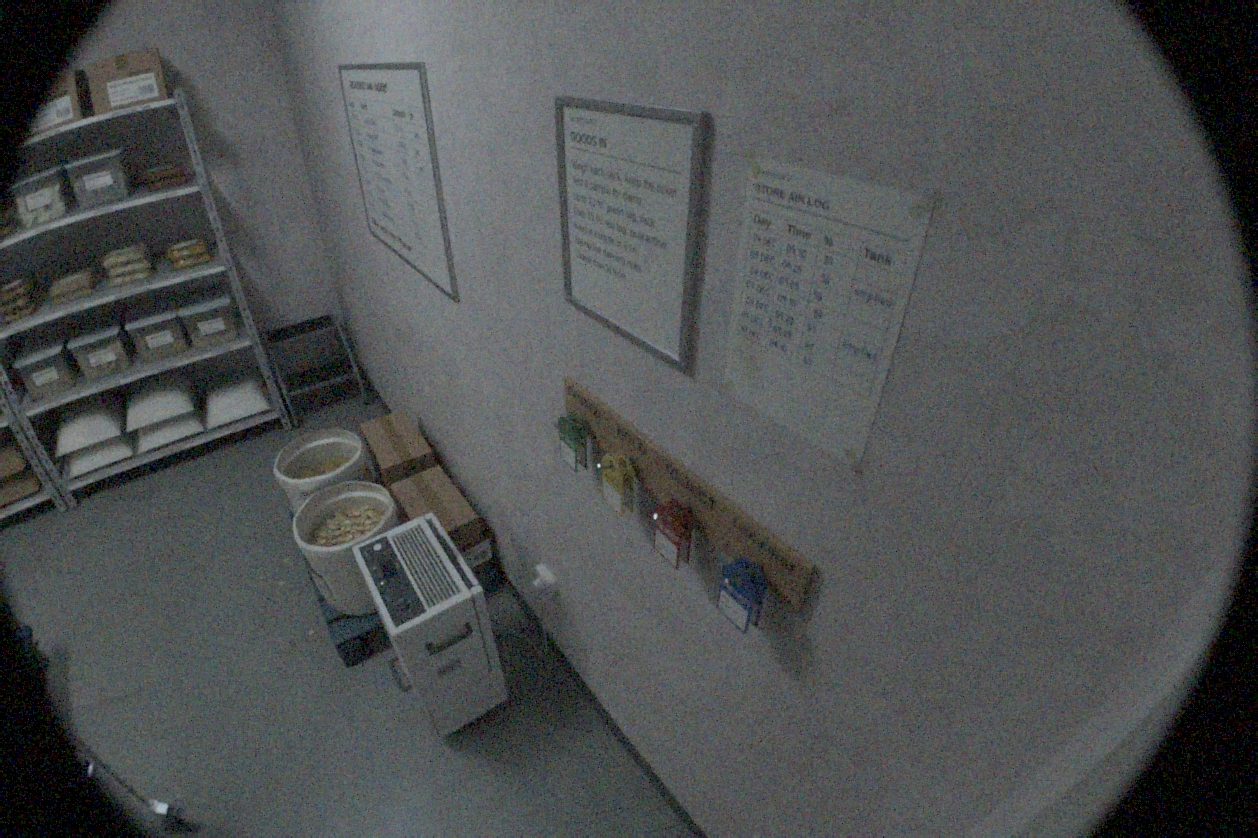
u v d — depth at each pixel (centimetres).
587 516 128.9
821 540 69.8
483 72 99.5
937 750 64.1
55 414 262.5
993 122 39.3
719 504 82.7
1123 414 38.3
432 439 240.7
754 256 63.4
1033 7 33.8
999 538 50.0
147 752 154.5
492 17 90.7
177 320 262.9
